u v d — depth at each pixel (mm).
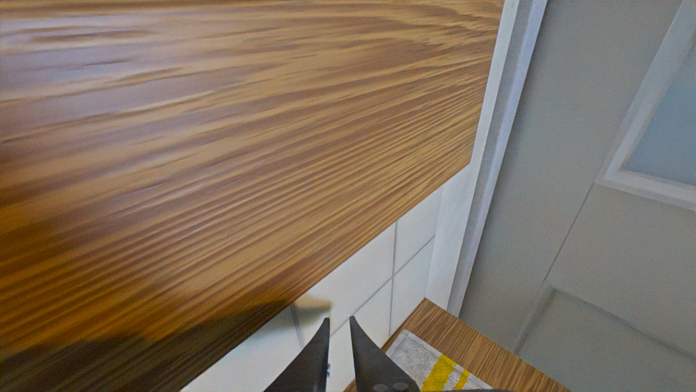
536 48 317
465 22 127
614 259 348
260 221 85
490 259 479
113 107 52
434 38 115
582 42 288
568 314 427
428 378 273
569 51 298
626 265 342
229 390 152
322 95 85
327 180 100
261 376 168
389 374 93
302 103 81
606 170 320
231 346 95
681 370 352
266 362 166
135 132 55
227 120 67
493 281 494
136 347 71
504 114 312
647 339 369
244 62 65
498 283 488
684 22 241
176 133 60
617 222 330
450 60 130
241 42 63
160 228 65
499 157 355
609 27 271
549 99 328
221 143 68
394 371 95
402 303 301
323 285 180
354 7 81
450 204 329
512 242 437
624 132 295
